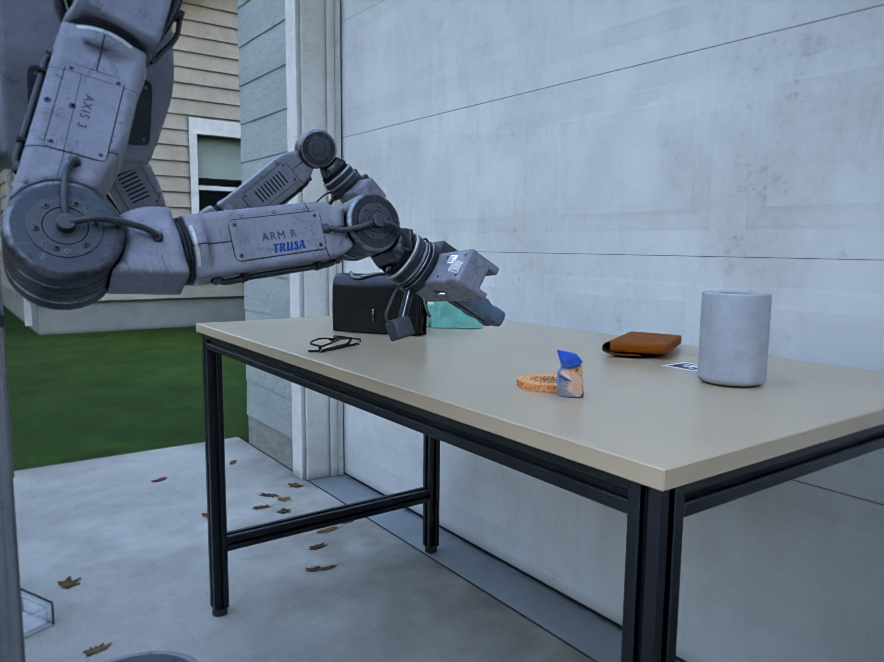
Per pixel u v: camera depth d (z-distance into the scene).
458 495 2.424
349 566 2.233
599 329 1.864
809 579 1.450
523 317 2.107
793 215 1.432
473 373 1.162
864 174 1.317
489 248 2.215
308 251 0.758
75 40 0.695
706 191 1.588
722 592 1.621
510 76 2.086
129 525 2.538
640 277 1.752
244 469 3.180
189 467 3.201
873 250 1.317
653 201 1.701
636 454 0.717
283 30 2.948
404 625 1.890
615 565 1.872
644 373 1.179
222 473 1.883
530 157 2.040
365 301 1.659
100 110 0.683
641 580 0.724
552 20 1.934
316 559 2.280
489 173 2.184
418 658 1.740
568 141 1.911
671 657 0.727
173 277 0.679
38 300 0.653
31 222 0.608
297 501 2.792
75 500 2.778
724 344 1.059
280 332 1.673
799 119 1.407
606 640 1.828
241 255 0.716
